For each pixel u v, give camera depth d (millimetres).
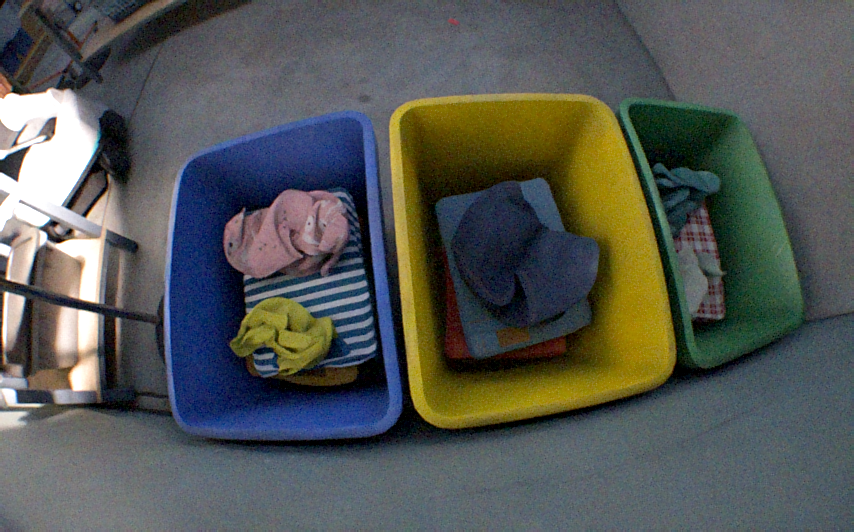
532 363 817
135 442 407
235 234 612
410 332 486
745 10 553
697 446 246
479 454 399
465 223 639
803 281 619
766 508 109
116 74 1191
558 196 843
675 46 955
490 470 335
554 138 691
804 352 372
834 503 68
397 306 895
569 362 753
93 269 724
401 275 504
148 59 1189
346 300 655
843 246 458
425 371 511
